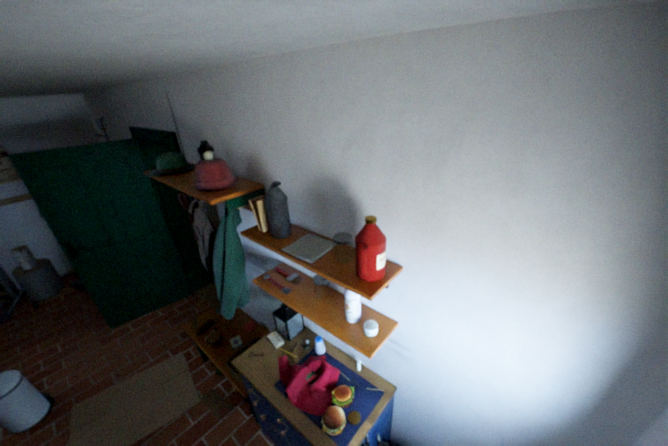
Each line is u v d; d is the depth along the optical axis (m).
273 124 1.214
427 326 1.092
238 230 1.875
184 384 2.297
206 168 1.318
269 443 1.896
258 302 2.157
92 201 2.430
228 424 2.012
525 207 0.704
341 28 0.677
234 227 1.722
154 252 2.922
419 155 0.837
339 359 1.543
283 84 1.081
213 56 1.052
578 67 0.538
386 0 0.469
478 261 0.847
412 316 1.124
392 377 1.386
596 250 0.638
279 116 1.169
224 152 1.589
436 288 0.991
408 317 1.142
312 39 0.808
